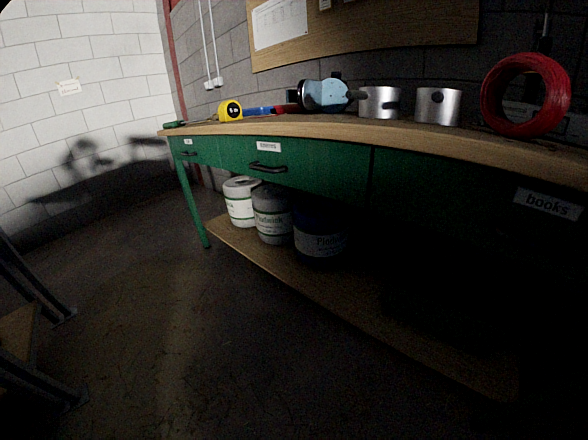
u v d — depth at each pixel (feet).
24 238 4.651
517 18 1.176
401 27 1.918
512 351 1.669
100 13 3.911
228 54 4.046
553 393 0.844
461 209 0.951
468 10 1.392
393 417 1.783
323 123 1.111
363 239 3.710
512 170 0.623
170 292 3.570
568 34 0.953
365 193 1.317
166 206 7.004
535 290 2.207
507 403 1.265
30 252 4.828
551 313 2.103
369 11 2.012
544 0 0.924
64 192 5.355
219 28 3.790
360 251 3.432
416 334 2.088
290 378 2.298
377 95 1.255
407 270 2.932
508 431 1.358
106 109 5.472
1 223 3.994
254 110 2.953
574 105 0.857
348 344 2.657
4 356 1.098
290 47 3.009
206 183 8.096
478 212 0.895
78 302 3.230
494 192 0.804
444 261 2.495
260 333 2.877
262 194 3.389
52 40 3.380
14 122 3.551
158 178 7.850
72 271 4.046
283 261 3.331
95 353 2.389
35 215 4.794
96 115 5.313
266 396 2.107
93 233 5.669
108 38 4.478
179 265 4.233
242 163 2.084
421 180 1.035
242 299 3.438
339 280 2.918
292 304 3.318
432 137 0.784
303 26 2.659
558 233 0.654
